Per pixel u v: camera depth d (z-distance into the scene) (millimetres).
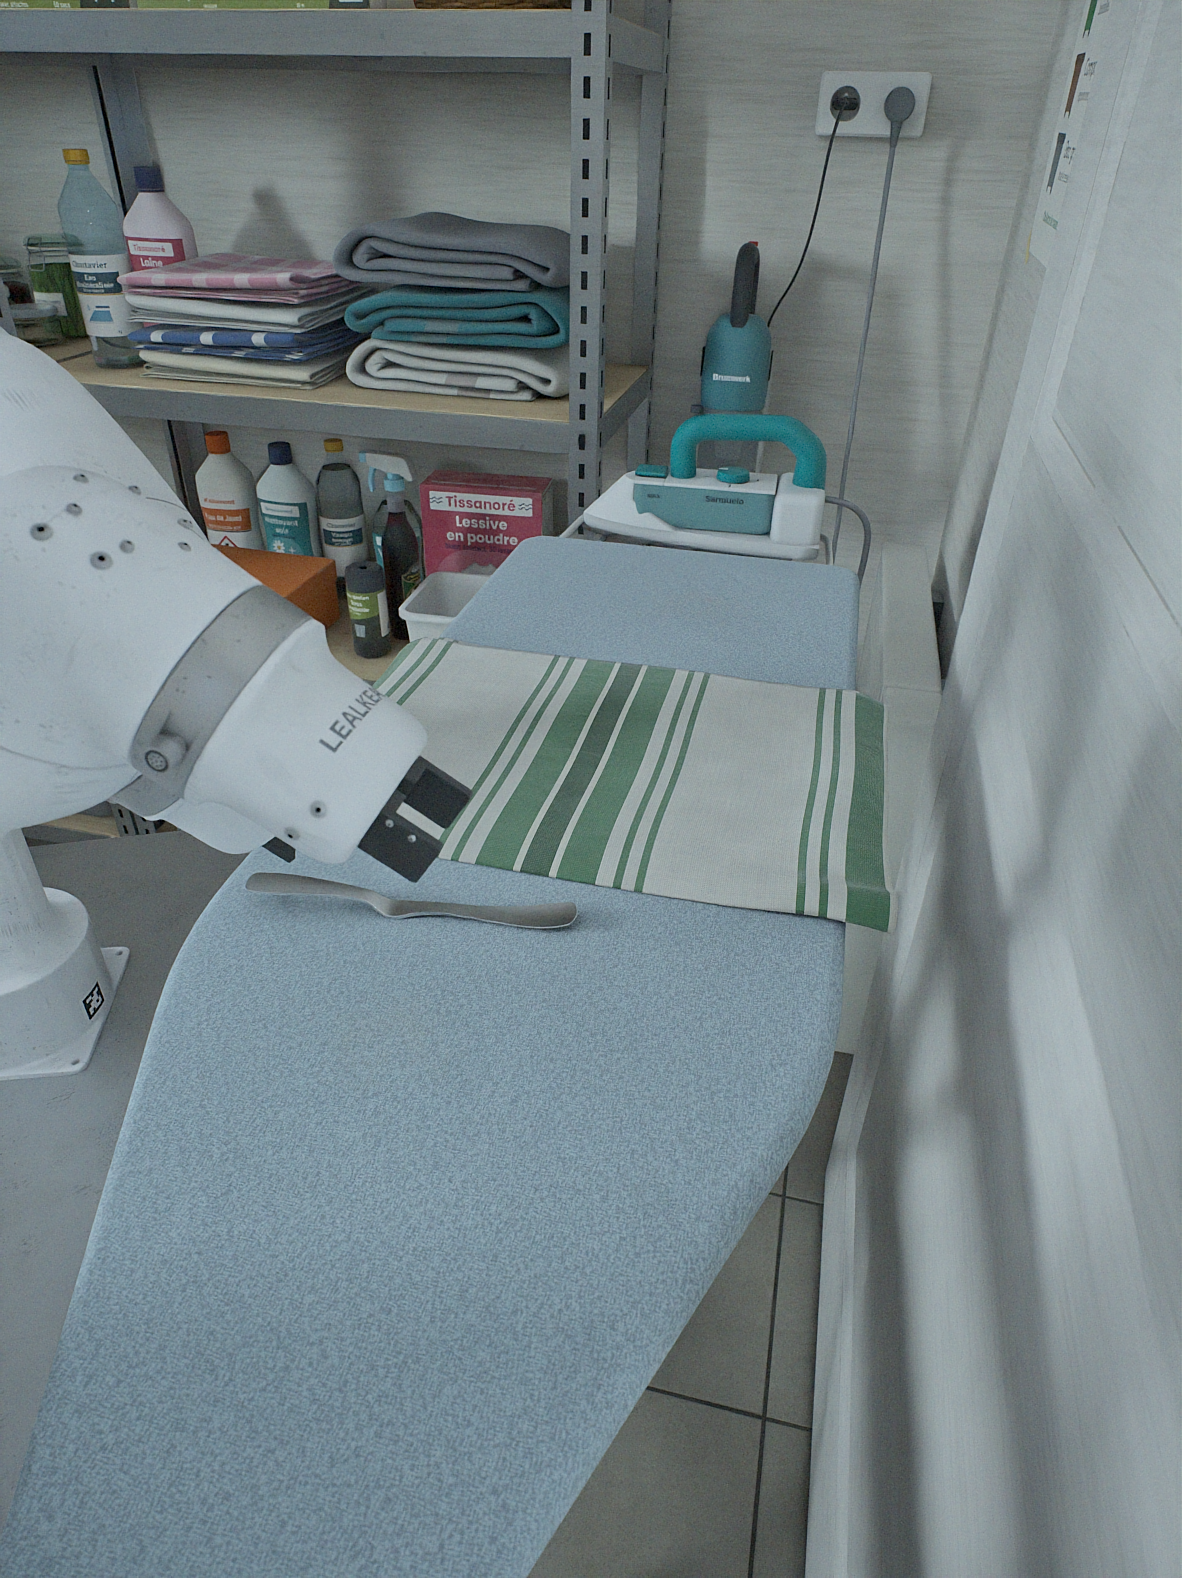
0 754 327
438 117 1500
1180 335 460
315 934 574
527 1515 338
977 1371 536
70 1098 697
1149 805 402
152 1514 335
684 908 599
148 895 879
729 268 1518
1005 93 1329
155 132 1606
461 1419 361
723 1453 1147
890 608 1381
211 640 311
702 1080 491
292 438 1836
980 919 694
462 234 1363
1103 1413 366
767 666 871
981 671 856
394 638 1721
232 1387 369
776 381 1589
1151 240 529
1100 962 431
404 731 348
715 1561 1060
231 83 1541
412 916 588
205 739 312
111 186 1656
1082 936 460
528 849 640
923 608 1383
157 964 808
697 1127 468
